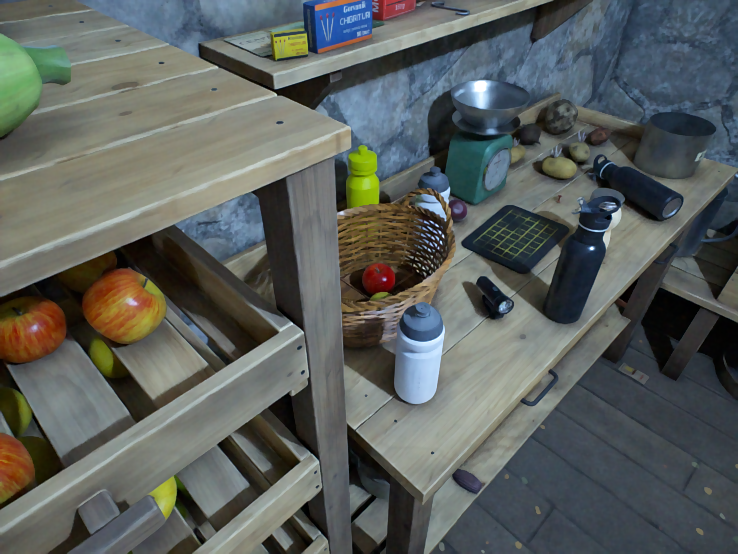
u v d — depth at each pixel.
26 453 0.374
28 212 0.271
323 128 0.355
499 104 1.287
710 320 1.741
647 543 1.500
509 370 0.907
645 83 1.975
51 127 0.351
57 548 0.354
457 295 1.059
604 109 2.131
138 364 0.478
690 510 1.576
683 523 1.546
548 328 0.988
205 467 0.633
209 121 0.362
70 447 0.413
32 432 0.672
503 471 1.662
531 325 0.994
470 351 0.941
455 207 1.233
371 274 1.013
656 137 1.404
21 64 0.307
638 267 1.133
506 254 1.162
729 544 1.504
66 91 0.401
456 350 0.943
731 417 1.830
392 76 1.153
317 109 1.043
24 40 0.498
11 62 0.302
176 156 0.321
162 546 0.563
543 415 1.548
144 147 0.330
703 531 1.530
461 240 1.209
